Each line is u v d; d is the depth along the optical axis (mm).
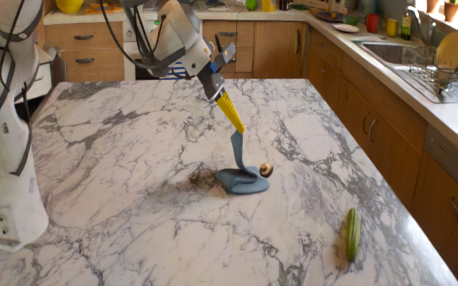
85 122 1477
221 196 1118
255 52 2921
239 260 905
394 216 1042
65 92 1722
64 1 2623
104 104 1625
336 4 2945
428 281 826
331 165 1274
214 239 964
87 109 1577
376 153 1957
